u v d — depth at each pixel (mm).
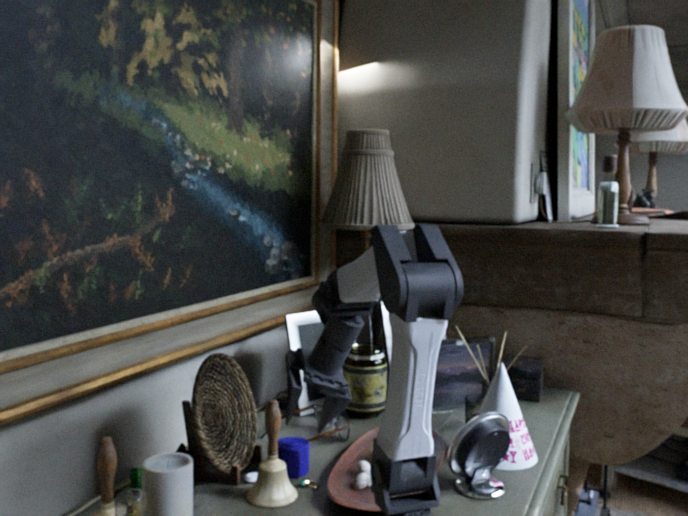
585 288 1707
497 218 1765
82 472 1157
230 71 1466
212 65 1405
